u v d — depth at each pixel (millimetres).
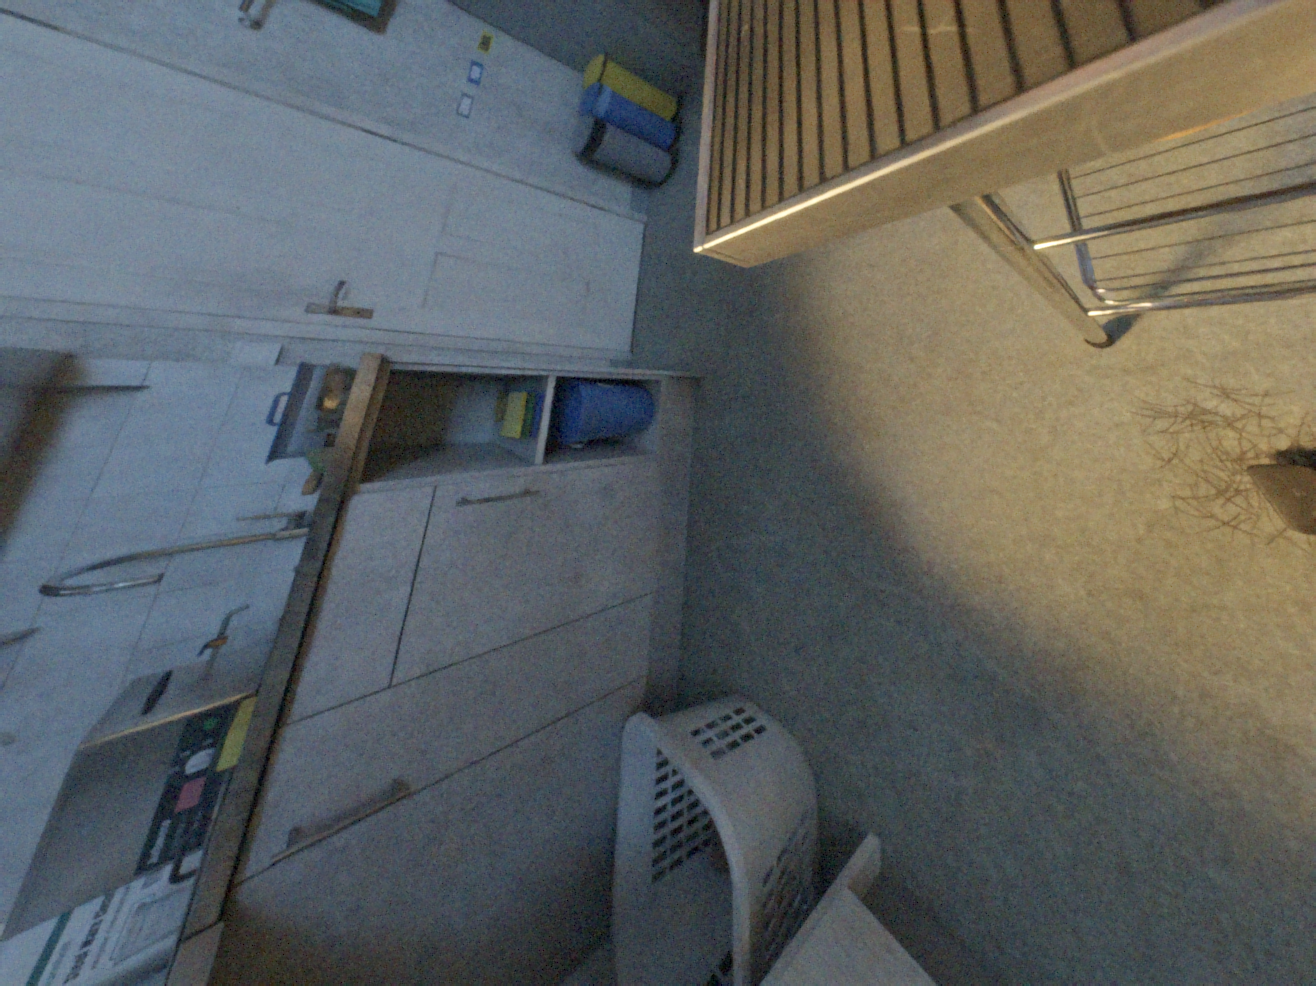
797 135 111
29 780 765
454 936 717
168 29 1070
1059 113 67
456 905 726
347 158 1275
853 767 748
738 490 1124
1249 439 491
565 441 1153
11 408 779
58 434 852
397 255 1308
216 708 693
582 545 986
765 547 1010
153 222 996
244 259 1086
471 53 1589
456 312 1395
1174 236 578
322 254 1191
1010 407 683
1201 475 513
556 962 803
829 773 777
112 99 991
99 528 863
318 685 668
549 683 885
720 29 163
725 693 1007
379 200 1305
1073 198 468
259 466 1026
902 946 585
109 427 894
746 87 137
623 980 734
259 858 599
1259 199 203
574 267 1708
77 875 589
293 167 1185
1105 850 506
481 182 1524
